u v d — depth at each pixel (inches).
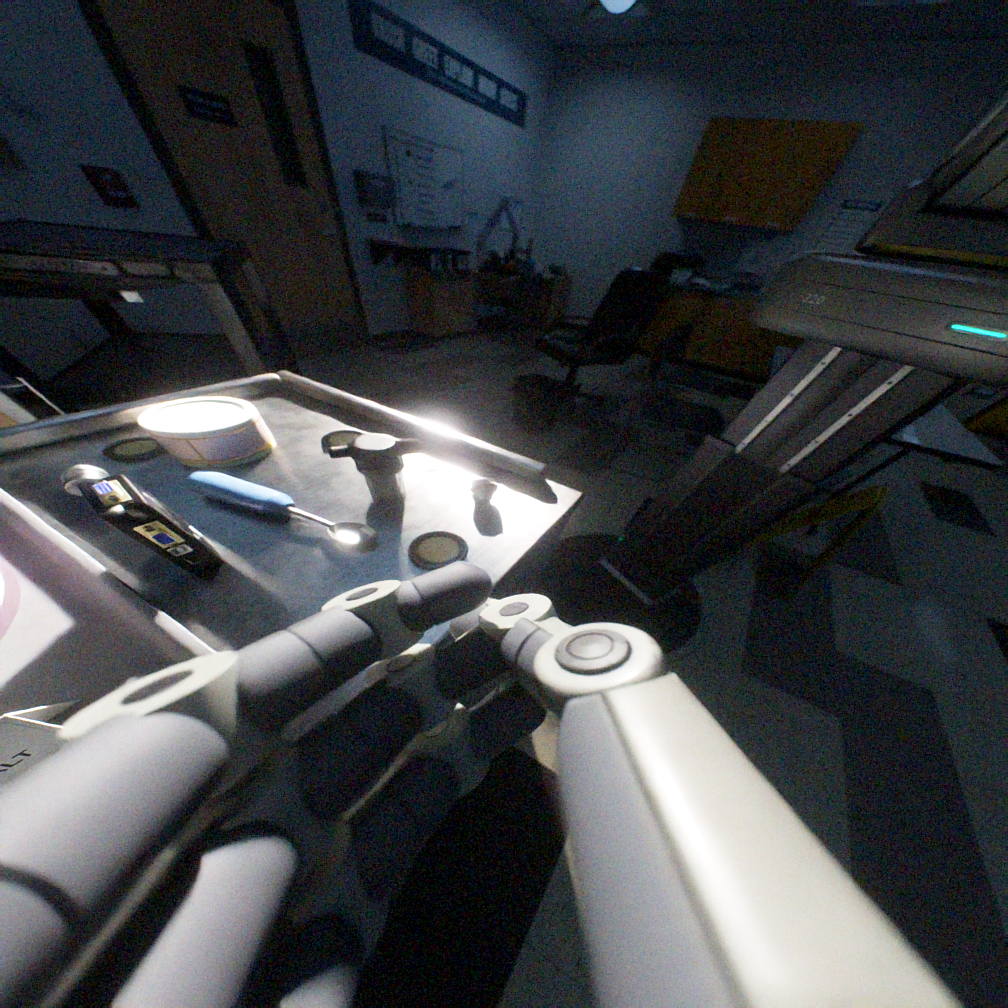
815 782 36.27
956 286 9.98
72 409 38.18
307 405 20.05
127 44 58.57
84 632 8.93
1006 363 9.84
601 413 104.95
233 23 65.58
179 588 10.30
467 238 138.01
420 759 3.63
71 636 8.82
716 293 131.25
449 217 125.62
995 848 33.66
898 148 103.62
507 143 127.04
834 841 32.71
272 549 11.79
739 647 47.73
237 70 69.17
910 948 28.01
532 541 13.48
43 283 30.63
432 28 89.97
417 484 15.46
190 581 10.52
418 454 17.35
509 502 15.19
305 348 112.56
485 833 30.47
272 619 9.88
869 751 39.21
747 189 115.84
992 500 89.52
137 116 63.32
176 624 8.74
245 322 37.02
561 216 154.91
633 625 38.23
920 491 88.94
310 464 15.72
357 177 95.50
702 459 27.28
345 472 15.55
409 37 87.33
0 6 49.63
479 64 103.89
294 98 77.63
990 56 88.22
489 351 141.26
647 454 88.01
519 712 4.22
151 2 58.07
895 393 17.35
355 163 94.06
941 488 91.56
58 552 10.07
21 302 65.51
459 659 3.92
